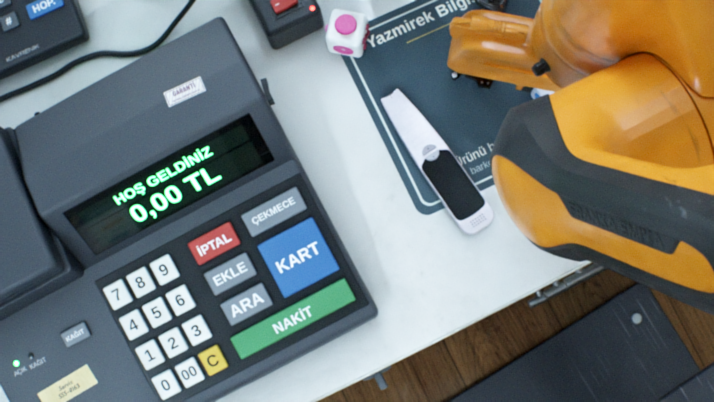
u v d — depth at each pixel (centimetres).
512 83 72.1
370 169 77.5
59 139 68.7
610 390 142.5
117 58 81.2
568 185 43.8
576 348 144.2
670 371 142.4
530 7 79.5
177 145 67.4
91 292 71.1
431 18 79.9
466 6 79.9
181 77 68.8
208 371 71.0
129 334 70.7
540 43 59.7
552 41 57.0
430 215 76.4
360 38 76.5
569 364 143.8
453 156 76.0
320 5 80.8
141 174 67.7
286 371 74.6
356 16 76.8
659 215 36.6
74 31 79.5
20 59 79.4
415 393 145.7
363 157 77.8
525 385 143.6
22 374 70.9
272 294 71.6
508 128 49.7
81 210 67.7
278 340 71.4
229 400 74.4
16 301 68.1
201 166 69.2
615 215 40.1
